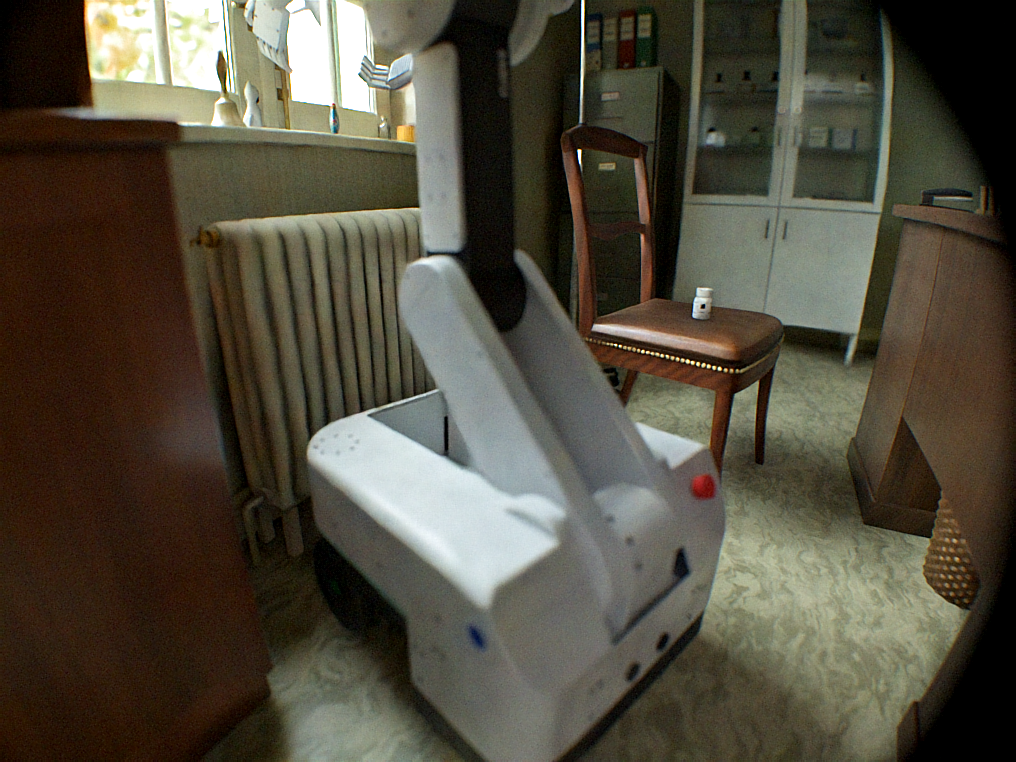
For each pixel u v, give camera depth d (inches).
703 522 30.39
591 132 51.72
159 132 18.97
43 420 17.62
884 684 29.89
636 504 26.67
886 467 44.21
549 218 104.83
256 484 45.64
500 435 27.13
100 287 18.65
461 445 43.48
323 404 45.87
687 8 96.62
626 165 92.17
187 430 23.27
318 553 37.84
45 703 18.62
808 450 61.42
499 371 26.25
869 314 98.39
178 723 24.98
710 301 49.05
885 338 51.11
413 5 23.03
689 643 35.43
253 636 28.95
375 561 28.46
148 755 23.51
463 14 24.39
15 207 15.65
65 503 18.74
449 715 26.12
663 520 26.60
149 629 22.75
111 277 18.95
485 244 28.81
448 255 29.57
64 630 19.19
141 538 21.85
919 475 42.73
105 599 20.67
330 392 46.63
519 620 21.54
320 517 33.72
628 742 28.76
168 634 23.71
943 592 36.05
